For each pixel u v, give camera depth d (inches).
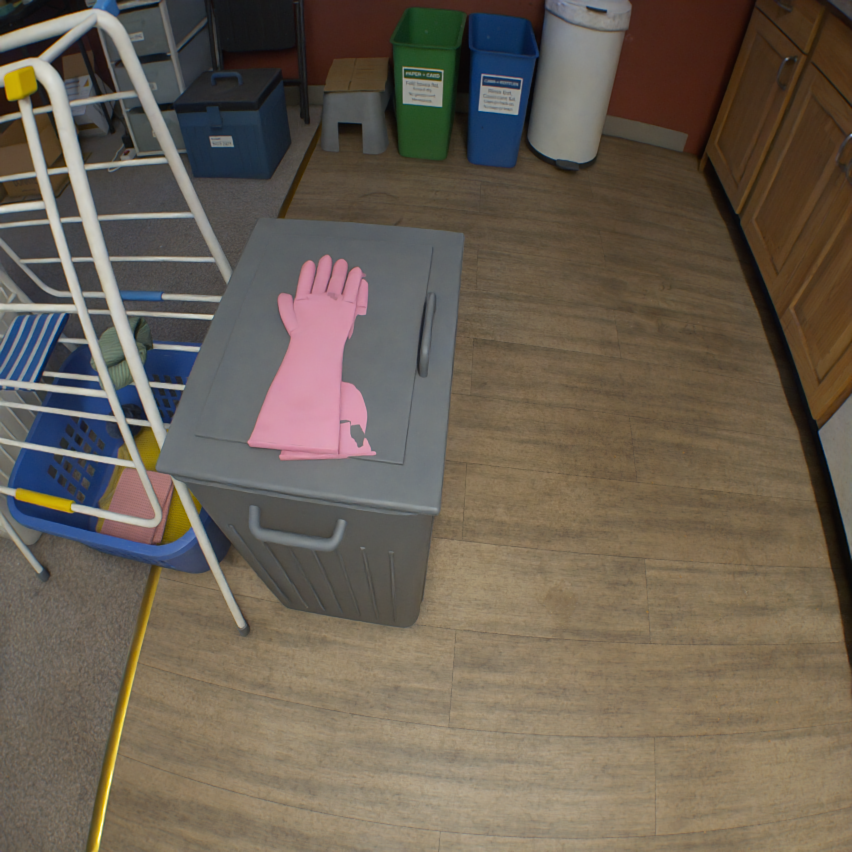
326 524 24.92
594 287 61.14
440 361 25.62
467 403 51.88
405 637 40.46
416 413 24.06
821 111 43.73
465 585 42.74
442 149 72.39
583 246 65.04
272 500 23.53
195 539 33.52
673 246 66.49
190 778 33.97
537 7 67.15
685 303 60.75
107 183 72.64
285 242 29.77
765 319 60.43
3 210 16.01
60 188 72.44
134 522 28.03
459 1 68.04
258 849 31.87
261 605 41.24
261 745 35.72
